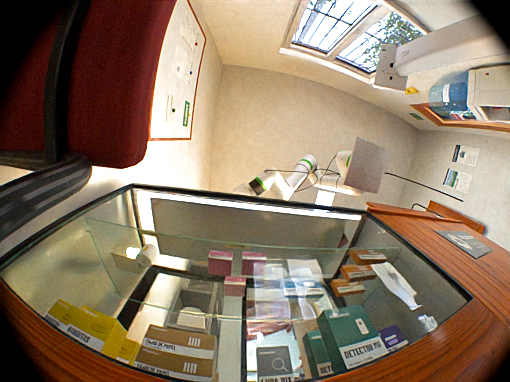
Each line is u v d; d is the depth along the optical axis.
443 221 0.849
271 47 1.191
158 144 0.791
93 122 0.067
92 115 0.065
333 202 2.582
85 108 0.061
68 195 0.050
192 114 1.162
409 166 2.443
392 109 1.876
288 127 2.069
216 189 2.324
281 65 1.555
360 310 0.306
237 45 1.196
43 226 0.191
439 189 1.811
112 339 0.154
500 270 0.256
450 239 0.519
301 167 1.082
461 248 0.434
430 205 1.931
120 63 0.057
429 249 0.418
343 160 0.783
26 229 0.138
